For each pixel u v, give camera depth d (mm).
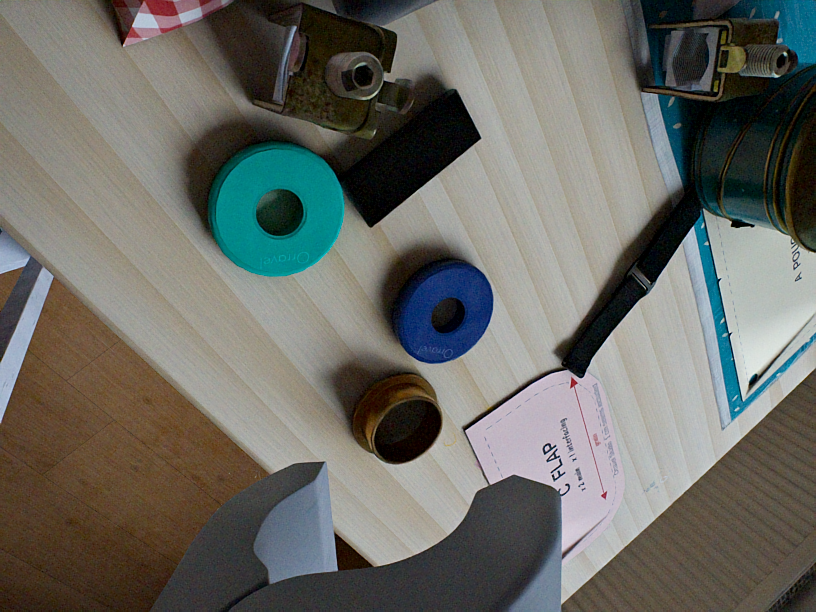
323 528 188
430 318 291
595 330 358
